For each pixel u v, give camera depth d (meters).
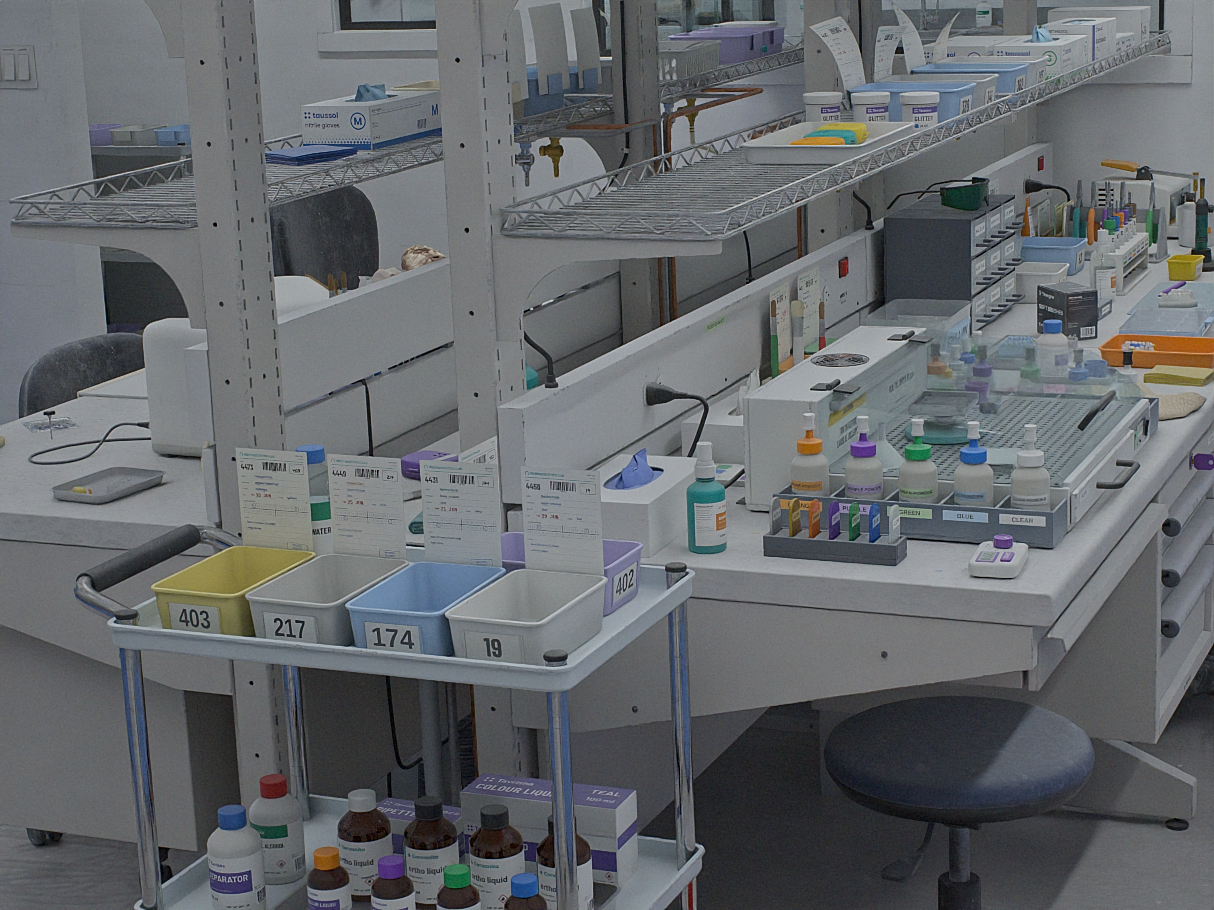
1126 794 4.235
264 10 7.914
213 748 3.401
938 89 3.895
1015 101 4.134
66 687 3.401
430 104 3.981
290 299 4.118
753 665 2.921
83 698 3.394
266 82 7.973
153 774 3.376
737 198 3.119
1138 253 4.684
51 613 3.323
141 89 8.168
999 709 3.375
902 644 2.838
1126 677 3.623
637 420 3.308
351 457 2.781
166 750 3.357
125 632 2.697
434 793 3.330
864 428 3.013
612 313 4.351
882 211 5.613
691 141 4.847
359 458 2.776
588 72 4.427
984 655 2.801
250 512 2.855
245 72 3.077
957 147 5.575
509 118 2.976
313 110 3.841
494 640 2.551
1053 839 4.199
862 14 5.457
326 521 2.877
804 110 3.937
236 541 2.992
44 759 3.447
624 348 3.316
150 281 8.332
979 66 4.217
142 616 2.768
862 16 5.458
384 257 7.950
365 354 3.518
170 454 3.583
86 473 3.509
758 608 2.900
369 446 3.552
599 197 3.170
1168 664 3.757
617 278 4.364
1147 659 3.604
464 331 2.977
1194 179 5.166
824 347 3.611
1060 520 2.946
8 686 3.442
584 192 5.968
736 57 5.158
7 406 6.814
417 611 2.763
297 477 2.816
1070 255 4.767
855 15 5.463
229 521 3.179
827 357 3.333
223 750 3.425
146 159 8.224
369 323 3.524
